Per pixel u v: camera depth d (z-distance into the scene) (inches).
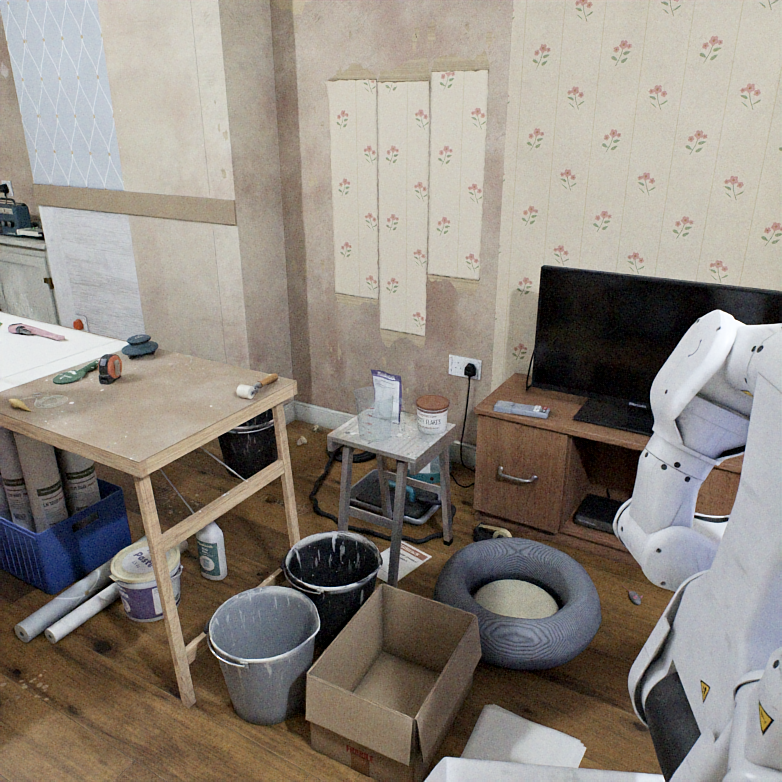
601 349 88.23
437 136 102.29
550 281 88.73
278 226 121.53
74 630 81.26
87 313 141.28
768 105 80.23
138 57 111.66
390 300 116.17
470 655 68.13
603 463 103.93
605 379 89.27
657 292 82.37
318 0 104.93
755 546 27.74
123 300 133.96
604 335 87.42
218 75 104.68
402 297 114.74
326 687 61.54
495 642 73.24
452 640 72.23
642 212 91.14
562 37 89.13
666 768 31.58
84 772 63.88
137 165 119.87
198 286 122.00
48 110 126.99
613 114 89.03
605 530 93.90
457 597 77.48
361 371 124.47
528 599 83.25
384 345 119.93
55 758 65.26
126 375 78.14
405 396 121.24
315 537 82.49
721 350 32.40
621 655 77.29
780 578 26.56
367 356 122.65
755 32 78.59
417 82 101.02
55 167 131.29
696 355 33.82
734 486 80.47
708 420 34.45
